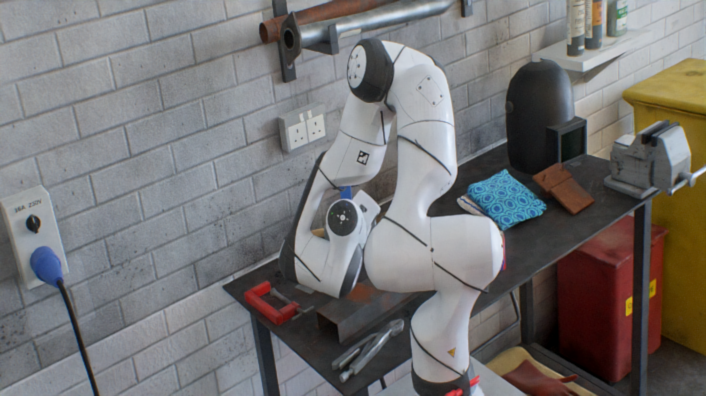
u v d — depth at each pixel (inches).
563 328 120.83
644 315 95.00
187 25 75.43
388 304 73.51
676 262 119.19
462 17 98.19
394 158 96.32
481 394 54.39
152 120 75.23
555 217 85.32
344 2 82.16
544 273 121.58
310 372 95.06
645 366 97.88
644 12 123.45
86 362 65.89
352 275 62.55
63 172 70.93
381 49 54.79
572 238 80.65
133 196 75.66
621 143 88.02
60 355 74.47
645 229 90.85
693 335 120.83
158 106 75.31
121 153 73.98
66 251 72.67
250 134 82.49
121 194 74.85
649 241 92.01
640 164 86.14
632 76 125.20
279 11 80.66
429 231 50.43
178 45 75.28
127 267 76.85
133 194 75.62
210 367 85.60
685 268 118.12
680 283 119.80
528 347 114.35
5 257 69.35
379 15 78.33
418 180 51.10
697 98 109.33
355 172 60.29
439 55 97.42
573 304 117.43
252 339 88.41
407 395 61.66
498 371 108.15
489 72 103.87
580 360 119.57
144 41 73.08
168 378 82.52
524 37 106.80
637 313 95.12
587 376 106.89
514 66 106.78
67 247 72.64
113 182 74.09
